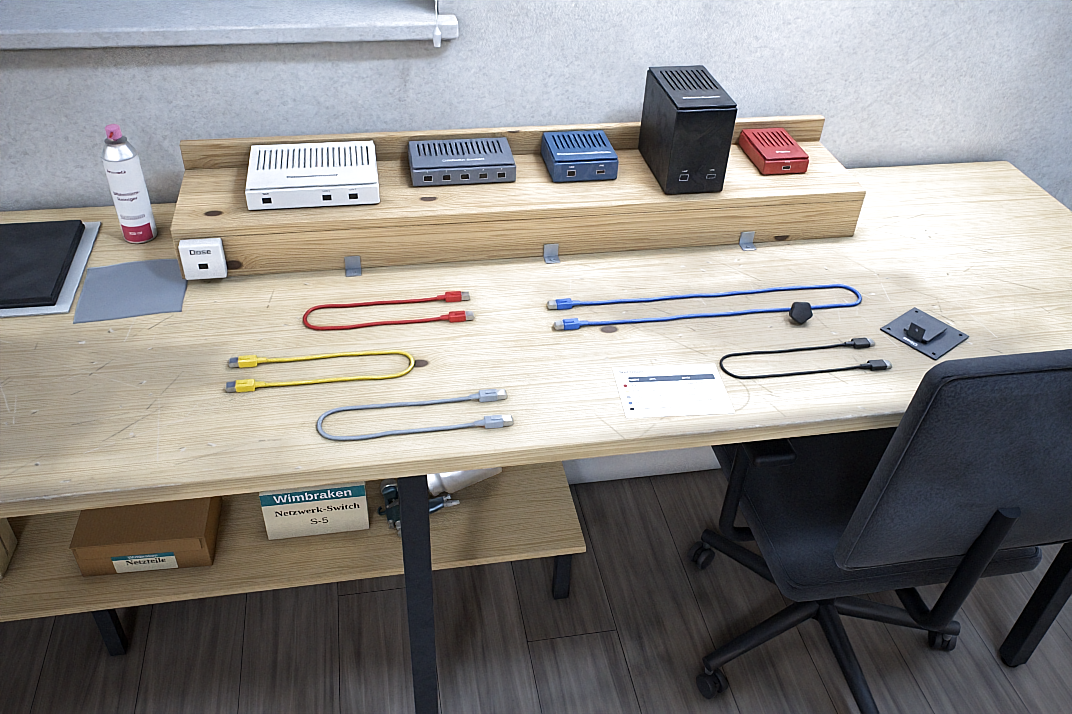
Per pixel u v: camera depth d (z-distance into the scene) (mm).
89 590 1717
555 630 1898
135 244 1479
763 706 1781
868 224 1628
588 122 1649
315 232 1396
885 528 1254
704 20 1569
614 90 1620
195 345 1281
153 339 1288
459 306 1380
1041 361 1072
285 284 1407
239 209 1403
